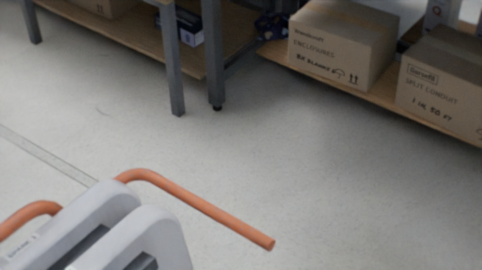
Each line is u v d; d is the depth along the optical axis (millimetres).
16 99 2857
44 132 2700
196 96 2841
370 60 2482
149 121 2732
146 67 2999
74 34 3204
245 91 2856
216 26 2504
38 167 2555
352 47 2489
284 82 2894
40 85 2923
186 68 2786
